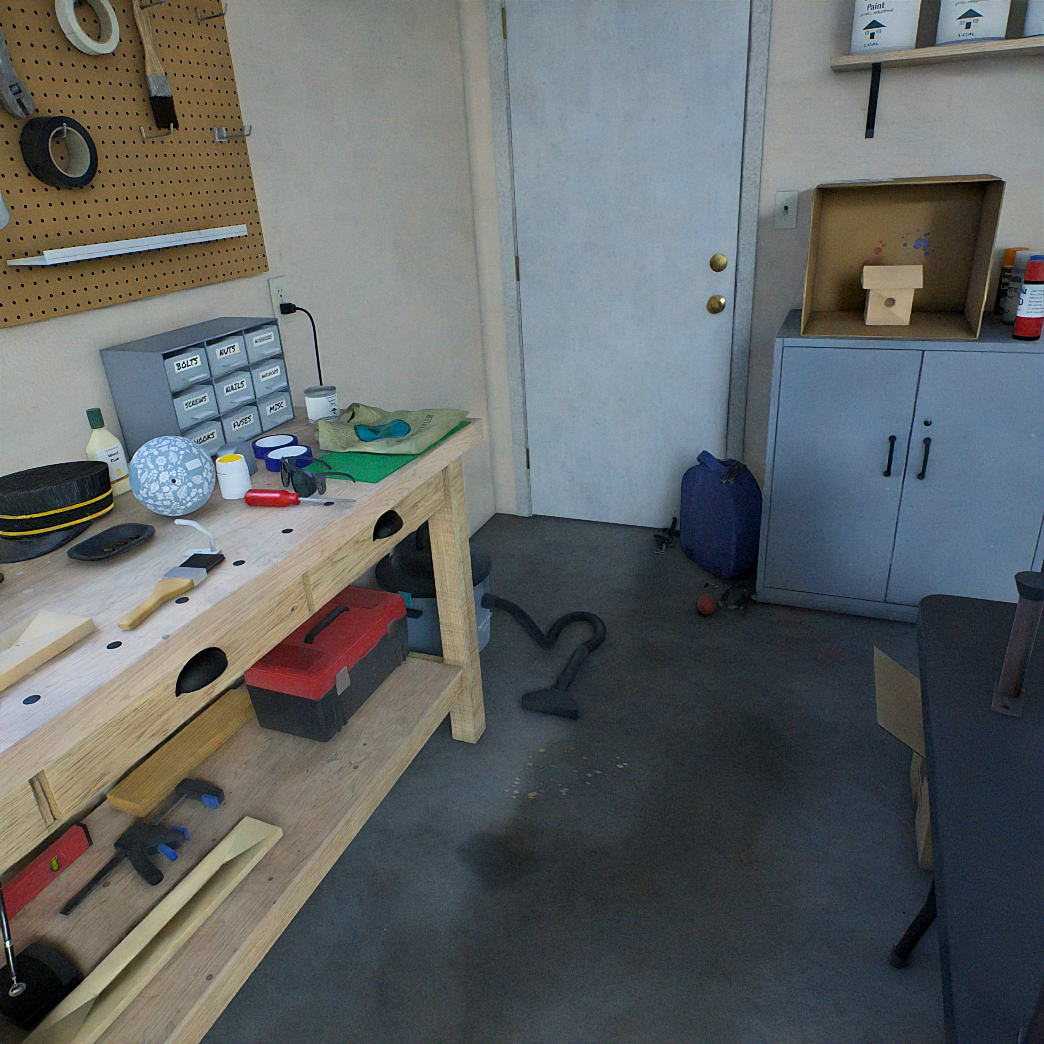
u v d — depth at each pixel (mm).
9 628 1046
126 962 1308
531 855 1800
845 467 2448
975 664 1124
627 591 2865
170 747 1770
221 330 1727
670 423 3104
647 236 2854
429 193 2737
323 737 1806
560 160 2861
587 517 3412
